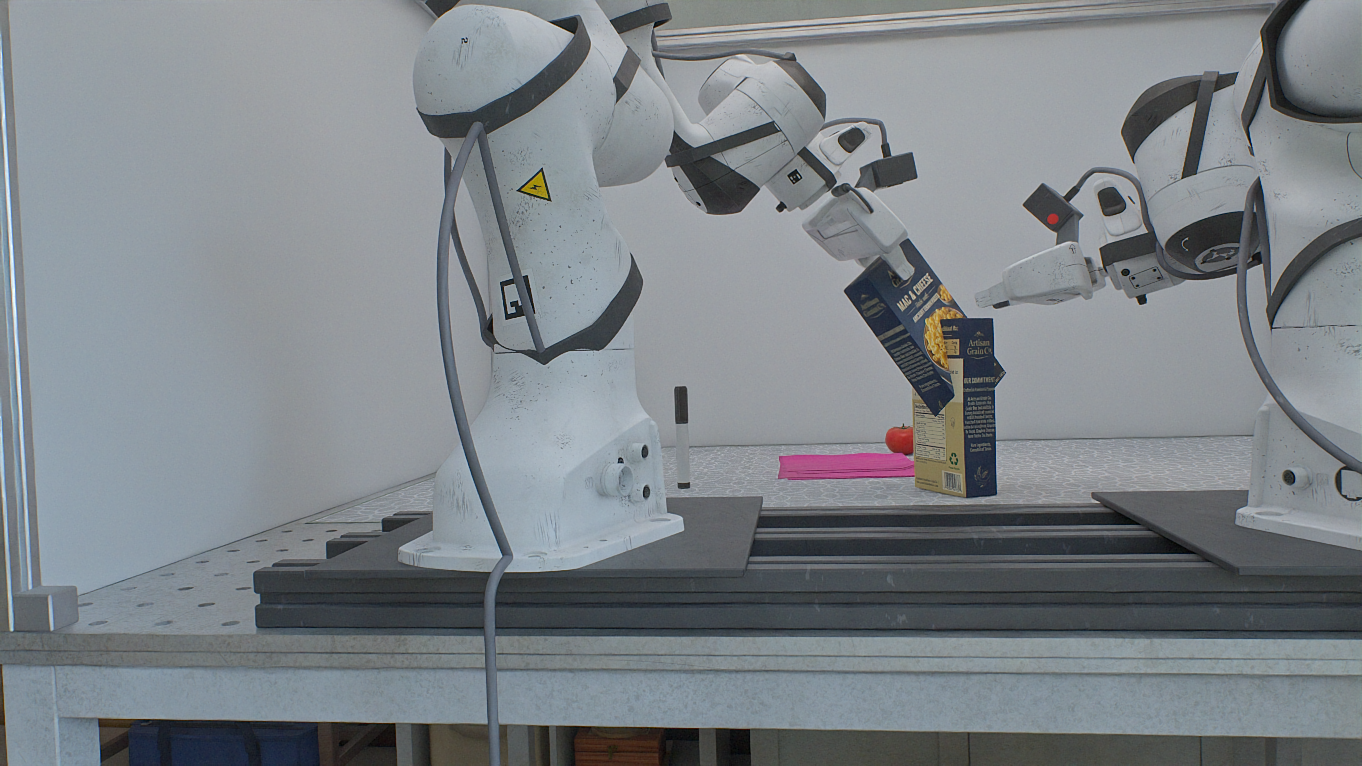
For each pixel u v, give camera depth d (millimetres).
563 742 2269
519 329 718
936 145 1758
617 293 733
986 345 1127
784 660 618
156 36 903
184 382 930
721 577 610
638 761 2266
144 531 868
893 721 621
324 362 1203
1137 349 1729
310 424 1164
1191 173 897
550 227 702
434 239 1576
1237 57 1690
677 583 637
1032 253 1745
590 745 2275
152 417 883
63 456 776
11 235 694
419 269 1510
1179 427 1726
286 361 1114
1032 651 598
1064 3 1693
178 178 929
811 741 1928
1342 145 701
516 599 658
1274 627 593
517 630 650
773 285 1803
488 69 639
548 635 637
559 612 647
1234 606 596
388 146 1409
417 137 1517
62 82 786
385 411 1374
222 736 2231
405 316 1452
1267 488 698
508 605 653
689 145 1008
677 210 1819
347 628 668
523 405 698
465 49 640
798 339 1802
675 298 1826
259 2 1079
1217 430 1718
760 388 1814
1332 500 647
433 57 650
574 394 705
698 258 1818
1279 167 714
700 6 2463
